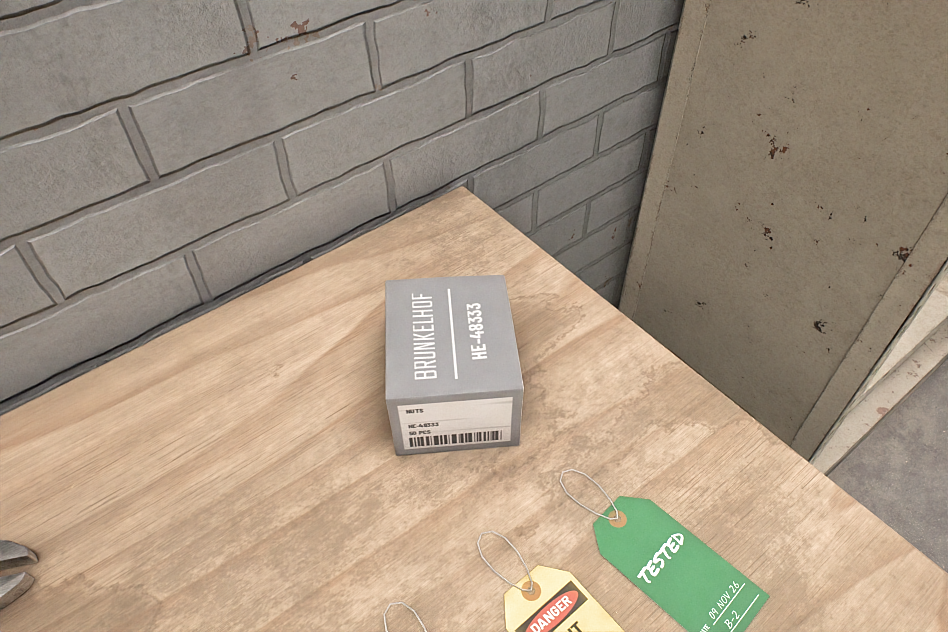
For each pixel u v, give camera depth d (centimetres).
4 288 53.8
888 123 72.8
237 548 51.1
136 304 62.3
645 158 103.5
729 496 53.7
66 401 59.8
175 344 63.9
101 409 59.2
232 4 52.0
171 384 60.9
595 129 91.0
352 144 67.0
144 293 62.1
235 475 55.1
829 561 50.3
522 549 51.0
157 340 64.2
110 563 50.5
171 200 58.4
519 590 49.0
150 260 60.5
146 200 57.0
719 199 96.0
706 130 92.1
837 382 94.6
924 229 75.2
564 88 82.1
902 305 81.3
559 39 76.6
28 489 54.3
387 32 62.0
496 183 84.6
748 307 101.4
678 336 117.4
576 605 48.3
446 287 57.5
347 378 61.2
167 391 60.4
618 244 114.3
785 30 76.9
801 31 75.5
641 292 119.7
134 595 48.9
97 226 55.6
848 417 151.3
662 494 53.8
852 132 76.4
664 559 50.4
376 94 65.3
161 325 65.4
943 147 69.7
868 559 50.4
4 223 51.0
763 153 86.8
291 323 65.5
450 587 49.2
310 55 58.6
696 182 97.8
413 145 72.2
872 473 152.4
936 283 79.0
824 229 85.0
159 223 59.0
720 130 90.3
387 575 49.8
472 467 55.4
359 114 65.4
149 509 53.2
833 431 102.6
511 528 52.1
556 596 48.7
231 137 58.5
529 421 58.2
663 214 106.2
